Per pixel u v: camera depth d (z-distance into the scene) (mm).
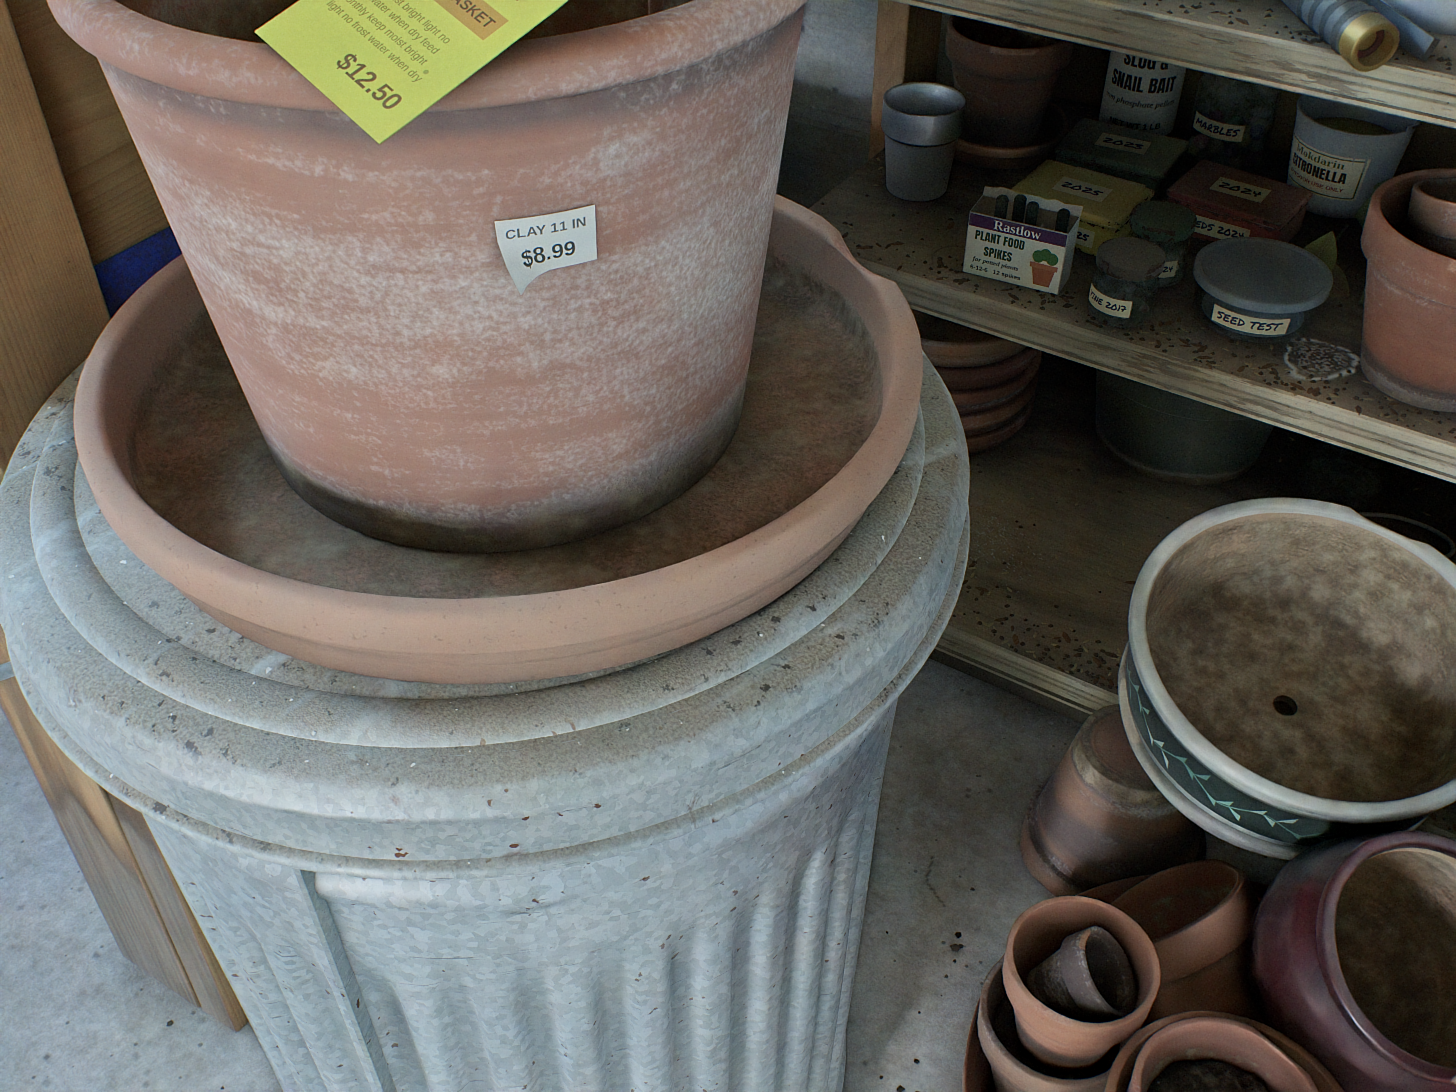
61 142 752
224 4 607
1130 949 971
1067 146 1445
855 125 1834
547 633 519
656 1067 726
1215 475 1453
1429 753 1079
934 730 1329
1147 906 1108
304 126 448
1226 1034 912
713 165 507
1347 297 1308
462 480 561
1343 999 885
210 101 454
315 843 550
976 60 1440
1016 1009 946
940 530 636
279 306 515
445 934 614
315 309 507
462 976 639
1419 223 1140
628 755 539
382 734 538
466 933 613
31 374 741
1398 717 1102
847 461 639
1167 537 1093
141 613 585
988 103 1473
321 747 539
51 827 1250
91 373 627
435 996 654
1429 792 968
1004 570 1367
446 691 551
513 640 519
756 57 496
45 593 603
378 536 597
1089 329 1269
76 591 594
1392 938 1032
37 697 615
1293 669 1127
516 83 432
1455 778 975
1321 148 1381
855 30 1753
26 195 703
